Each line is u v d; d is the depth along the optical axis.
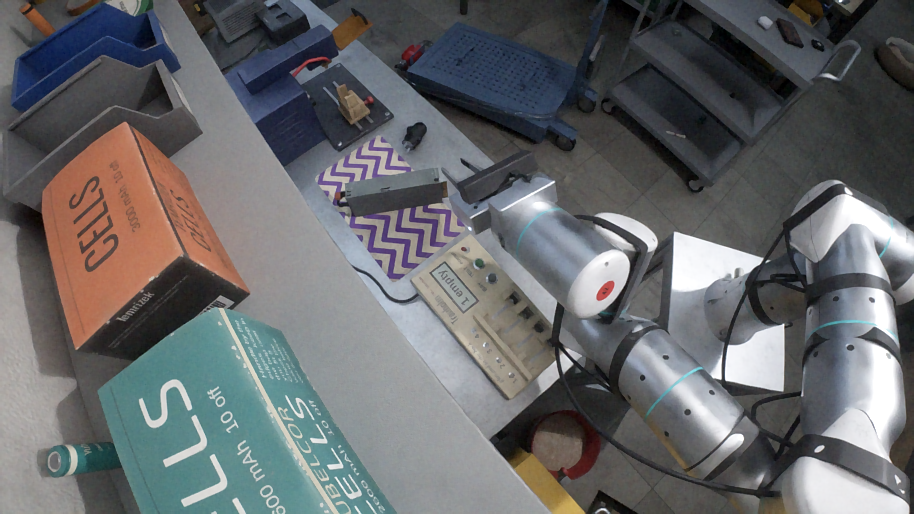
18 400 0.170
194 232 0.221
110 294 0.169
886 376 0.256
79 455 0.158
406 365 0.234
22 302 0.214
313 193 0.859
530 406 1.467
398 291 0.771
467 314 0.711
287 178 0.287
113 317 0.166
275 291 0.253
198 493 0.135
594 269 0.405
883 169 1.919
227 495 0.135
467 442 0.217
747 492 0.278
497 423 0.674
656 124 1.806
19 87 0.259
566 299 0.429
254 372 0.162
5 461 0.141
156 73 0.309
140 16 0.338
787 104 1.115
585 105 1.961
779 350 0.711
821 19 1.348
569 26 2.318
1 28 0.345
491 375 0.670
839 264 0.354
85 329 0.162
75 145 0.225
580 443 1.265
